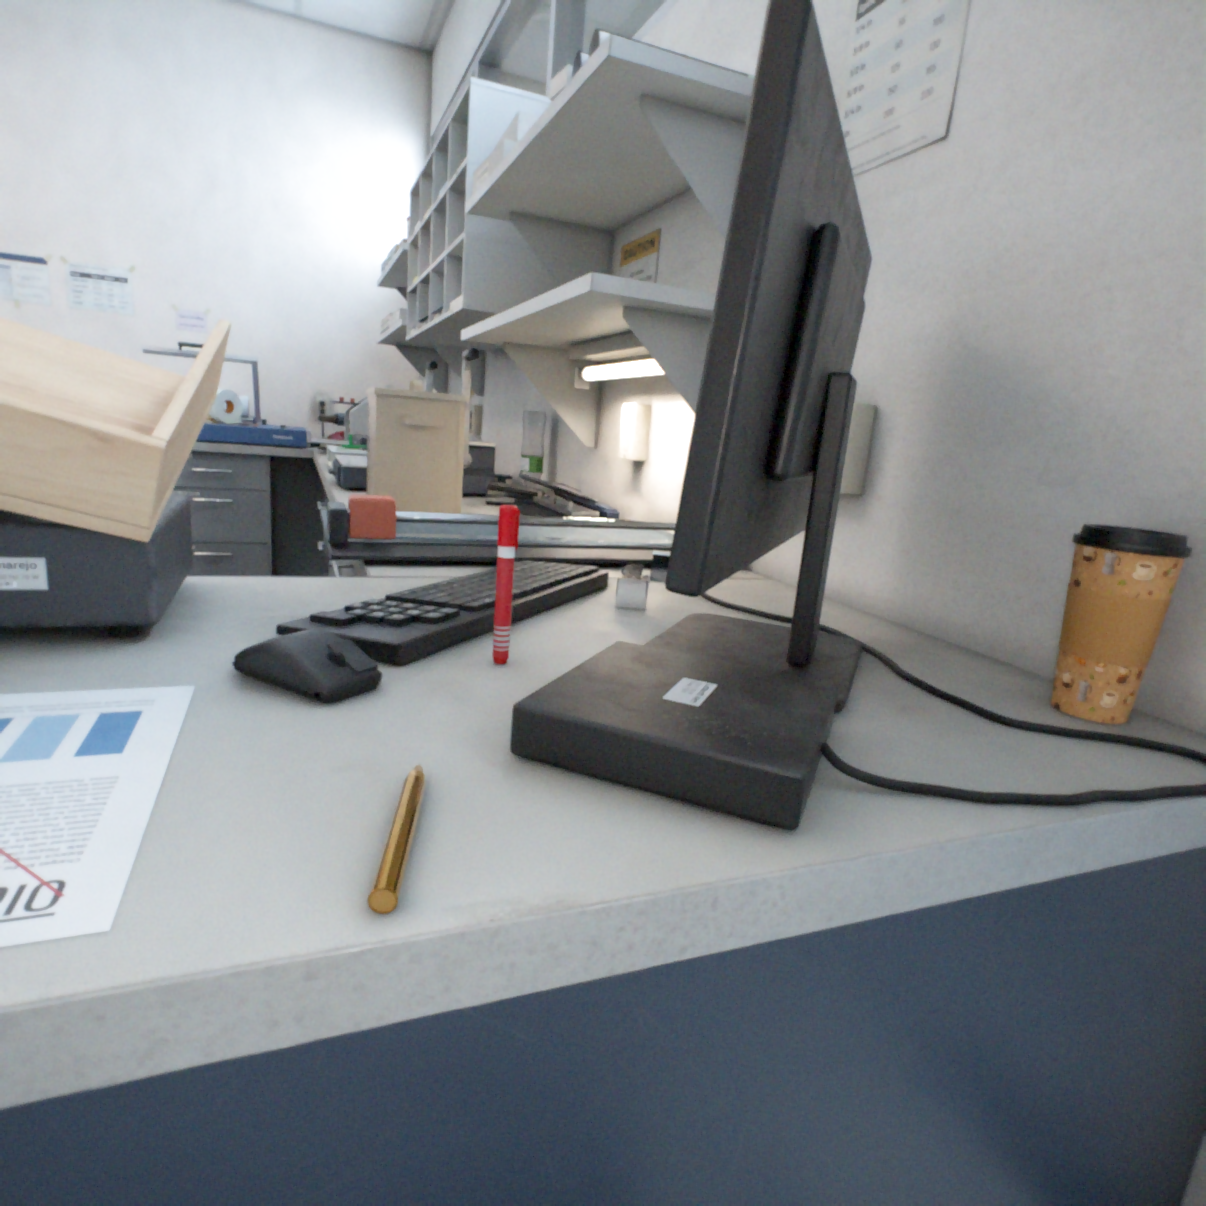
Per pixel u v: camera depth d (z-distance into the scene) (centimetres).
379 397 137.7
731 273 40.8
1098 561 60.5
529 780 43.8
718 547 46.7
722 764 40.9
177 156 367.7
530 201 157.7
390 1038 30.4
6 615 57.7
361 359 420.9
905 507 92.5
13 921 28.7
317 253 400.2
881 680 69.2
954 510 85.6
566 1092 34.7
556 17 216.9
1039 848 43.8
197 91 364.4
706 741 42.4
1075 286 72.2
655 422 156.2
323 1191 31.0
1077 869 45.8
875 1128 44.5
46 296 361.9
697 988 36.2
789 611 95.1
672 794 42.4
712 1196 40.4
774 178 39.2
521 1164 34.7
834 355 61.8
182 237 376.4
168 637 64.0
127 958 27.4
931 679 70.9
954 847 40.9
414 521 107.9
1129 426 67.6
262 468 359.7
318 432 421.8
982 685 70.4
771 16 37.9
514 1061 33.1
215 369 74.3
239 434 352.1
